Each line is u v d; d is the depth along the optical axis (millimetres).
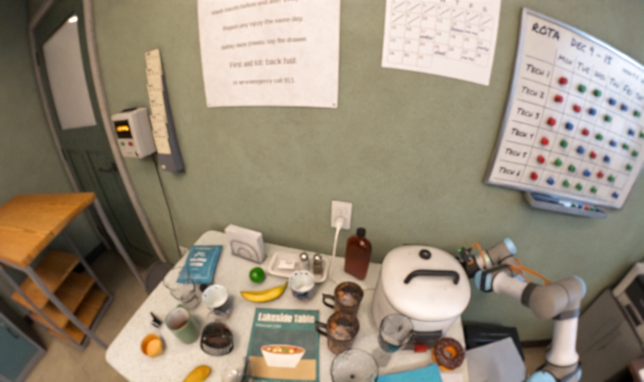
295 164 758
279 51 575
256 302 695
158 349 489
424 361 528
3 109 650
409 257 603
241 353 551
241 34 566
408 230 785
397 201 738
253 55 595
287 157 751
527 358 969
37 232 538
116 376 846
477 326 885
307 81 606
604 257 597
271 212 893
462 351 503
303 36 541
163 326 584
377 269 840
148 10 557
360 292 609
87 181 1254
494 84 481
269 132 719
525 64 417
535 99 451
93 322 1096
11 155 779
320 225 867
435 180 668
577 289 335
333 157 713
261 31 553
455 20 430
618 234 528
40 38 680
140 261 1592
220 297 683
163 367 472
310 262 866
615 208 481
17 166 839
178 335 511
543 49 378
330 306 665
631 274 509
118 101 795
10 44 547
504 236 698
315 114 655
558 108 436
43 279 829
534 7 339
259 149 760
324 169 742
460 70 491
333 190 775
